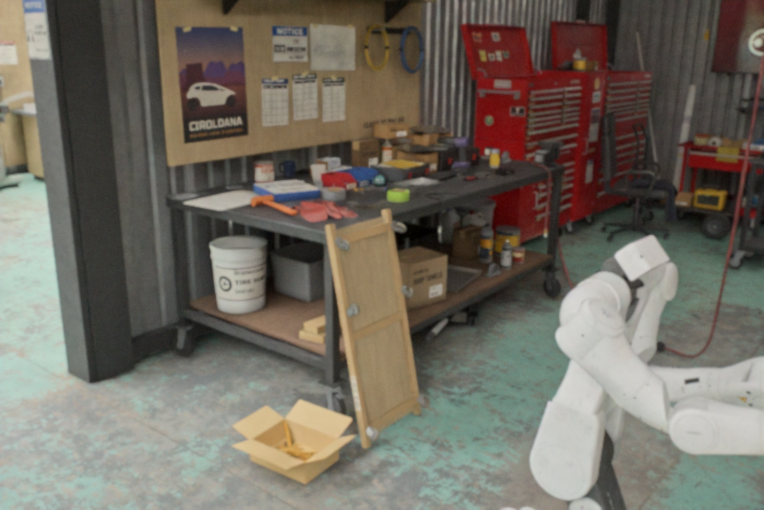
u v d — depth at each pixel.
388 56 5.137
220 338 4.395
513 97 5.772
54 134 3.452
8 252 6.124
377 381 3.287
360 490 2.913
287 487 2.927
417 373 3.959
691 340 4.454
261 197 3.620
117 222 3.722
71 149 3.464
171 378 3.864
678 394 1.688
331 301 3.259
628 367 1.375
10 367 3.970
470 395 3.717
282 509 2.788
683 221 7.523
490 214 5.800
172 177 4.054
